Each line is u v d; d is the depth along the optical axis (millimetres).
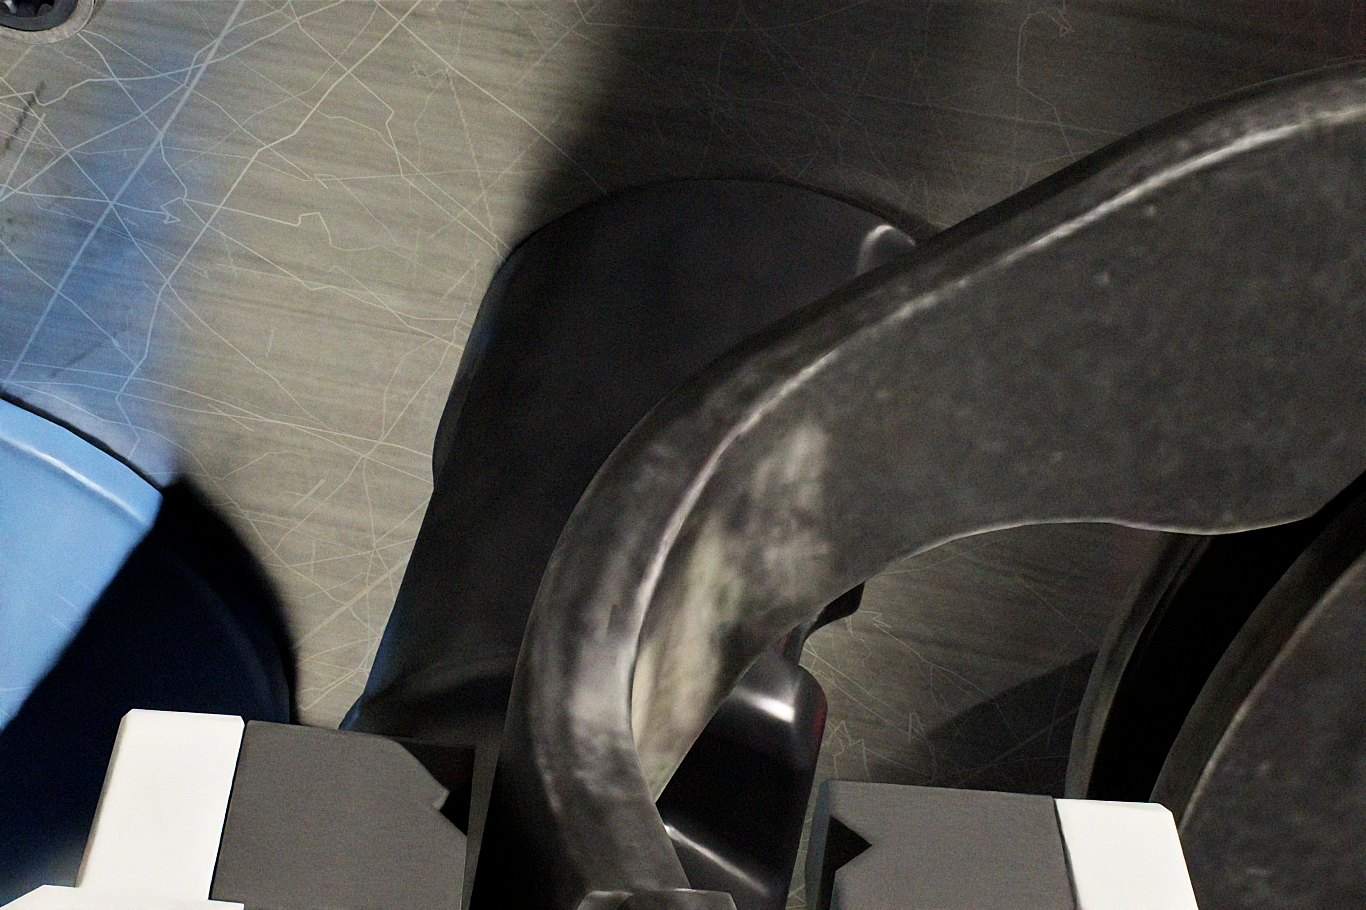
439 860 143
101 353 525
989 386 151
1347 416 155
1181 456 155
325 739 151
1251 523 157
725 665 156
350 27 471
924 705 543
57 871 550
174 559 542
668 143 474
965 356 150
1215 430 154
